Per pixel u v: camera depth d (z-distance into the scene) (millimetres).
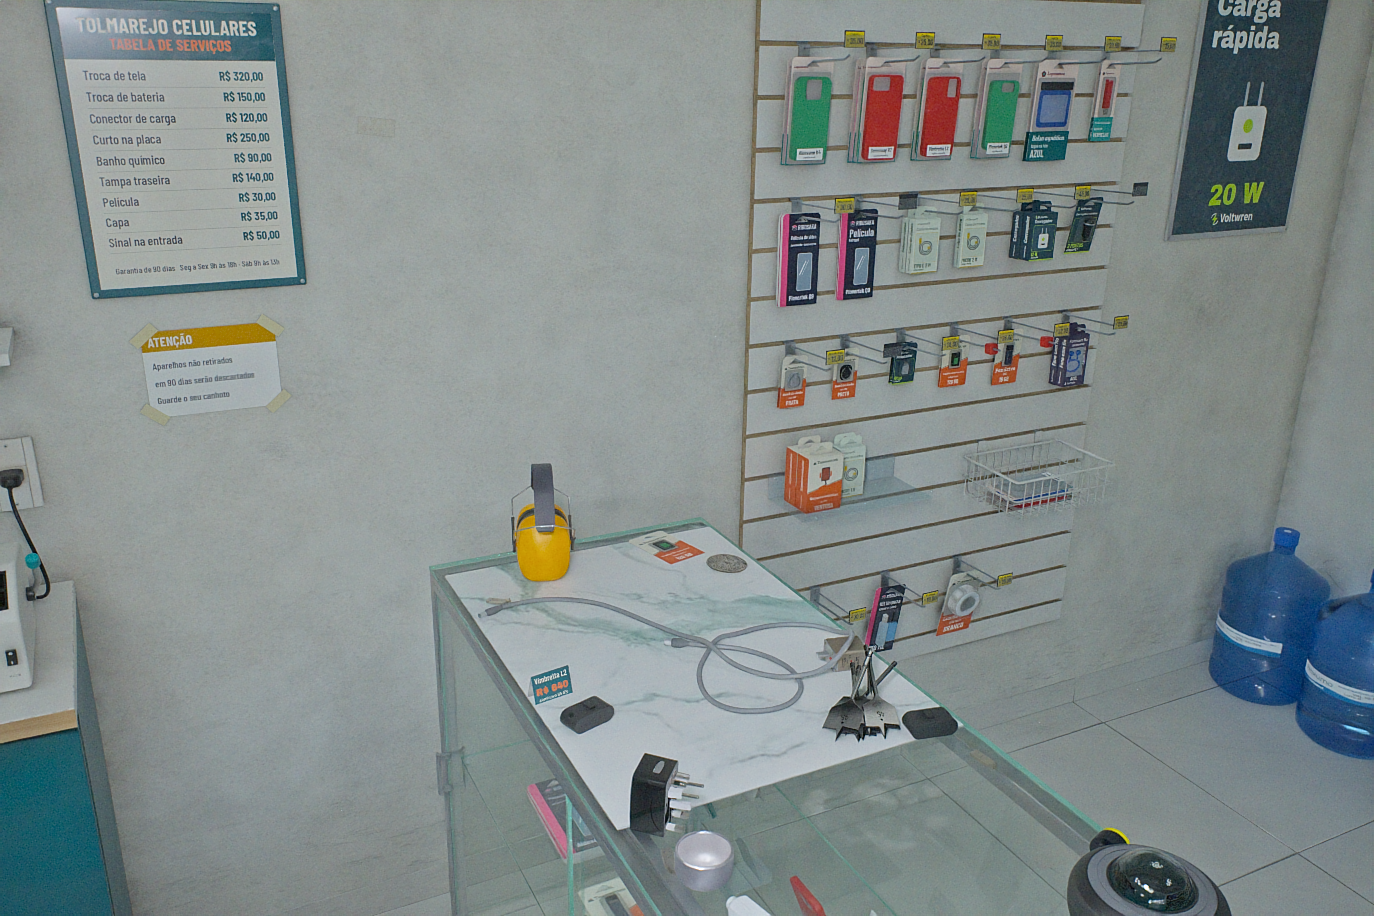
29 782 1634
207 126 1849
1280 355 3256
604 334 2288
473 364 2184
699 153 2261
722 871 1157
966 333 2687
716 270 2358
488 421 2233
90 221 1816
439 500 2238
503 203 2115
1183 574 3364
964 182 2551
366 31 1921
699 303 2364
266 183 1914
